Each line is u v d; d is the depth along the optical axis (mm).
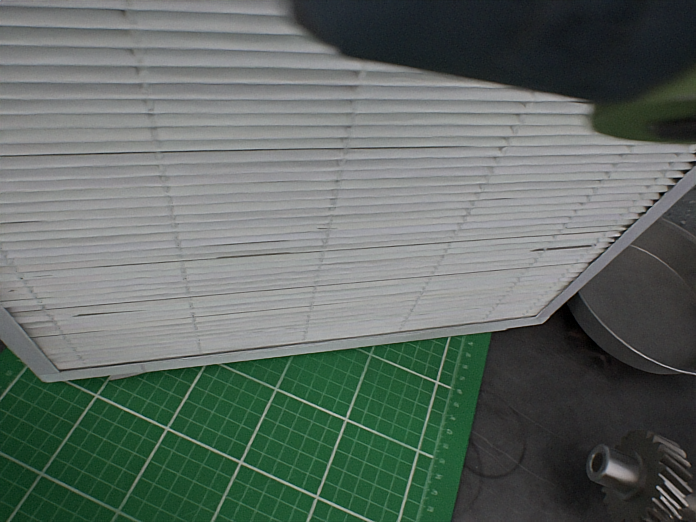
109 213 180
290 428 300
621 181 230
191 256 213
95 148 154
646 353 356
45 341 252
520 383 343
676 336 369
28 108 137
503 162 199
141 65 132
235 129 161
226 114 156
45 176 158
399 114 170
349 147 174
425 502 287
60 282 208
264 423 300
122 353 277
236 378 313
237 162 169
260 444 292
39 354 256
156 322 256
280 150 174
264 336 297
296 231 211
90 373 287
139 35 127
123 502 264
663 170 229
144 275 217
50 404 288
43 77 130
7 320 223
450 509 286
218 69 142
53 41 122
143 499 267
